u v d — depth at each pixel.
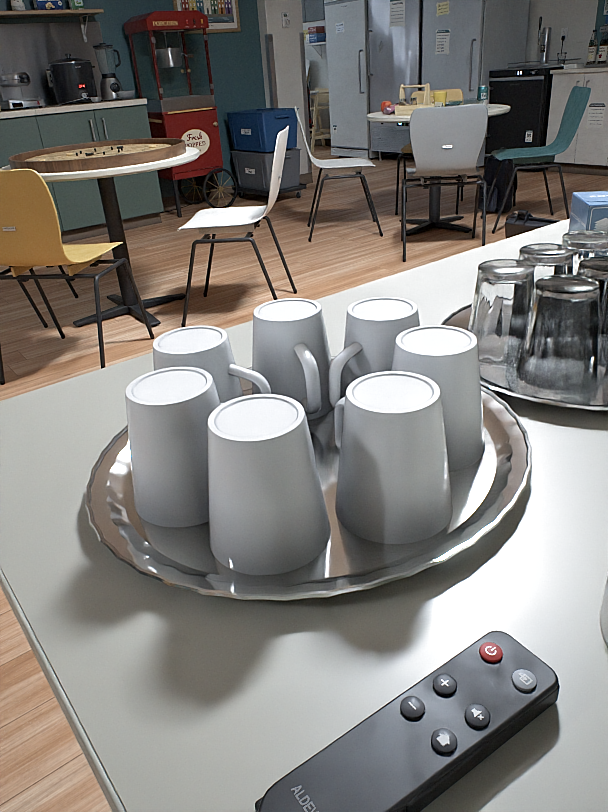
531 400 0.596
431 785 0.288
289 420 0.417
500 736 0.309
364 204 5.320
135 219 5.090
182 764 0.319
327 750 0.301
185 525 0.482
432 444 0.430
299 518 0.423
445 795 0.297
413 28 6.454
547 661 0.358
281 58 5.819
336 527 0.469
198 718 0.341
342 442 0.454
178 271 3.904
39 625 0.408
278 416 0.423
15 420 0.662
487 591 0.407
